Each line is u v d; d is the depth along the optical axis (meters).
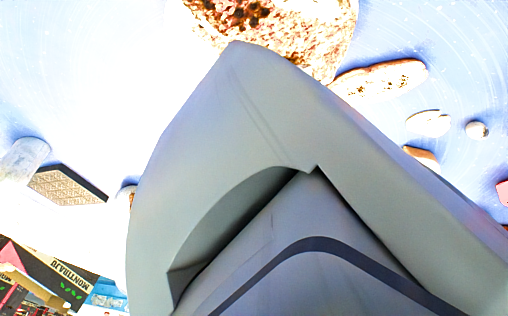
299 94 0.067
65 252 1.152
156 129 0.625
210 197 0.076
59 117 0.665
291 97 0.069
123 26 0.453
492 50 0.369
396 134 0.504
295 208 0.055
